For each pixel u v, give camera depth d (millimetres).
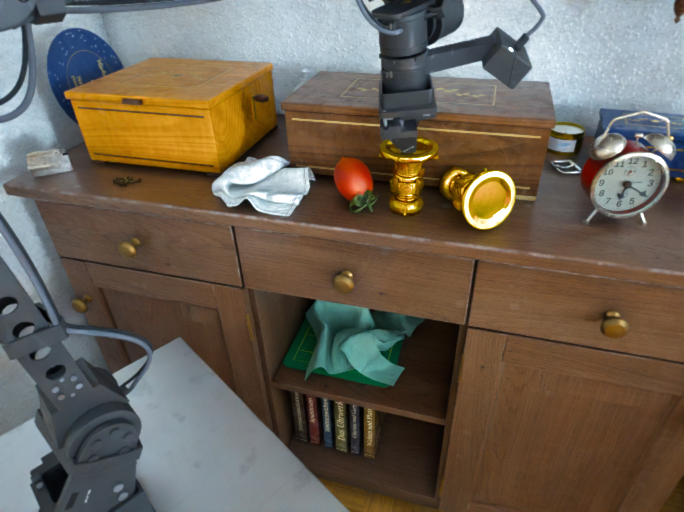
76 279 962
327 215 717
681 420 729
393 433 1209
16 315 374
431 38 587
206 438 635
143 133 827
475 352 770
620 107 904
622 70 870
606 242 638
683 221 676
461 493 996
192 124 789
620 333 637
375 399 962
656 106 886
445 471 969
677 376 687
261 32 1017
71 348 1150
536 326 708
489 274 681
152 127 815
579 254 617
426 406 945
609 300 650
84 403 448
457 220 695
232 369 982
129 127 829
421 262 703
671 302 626
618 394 741
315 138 779
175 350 769
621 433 779
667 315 638
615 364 706
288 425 1161
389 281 739
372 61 985
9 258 962
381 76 621
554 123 659
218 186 761
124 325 1009
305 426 1153
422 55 566
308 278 783
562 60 888
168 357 757
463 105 718
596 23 842
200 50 1078
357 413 1069
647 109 893
